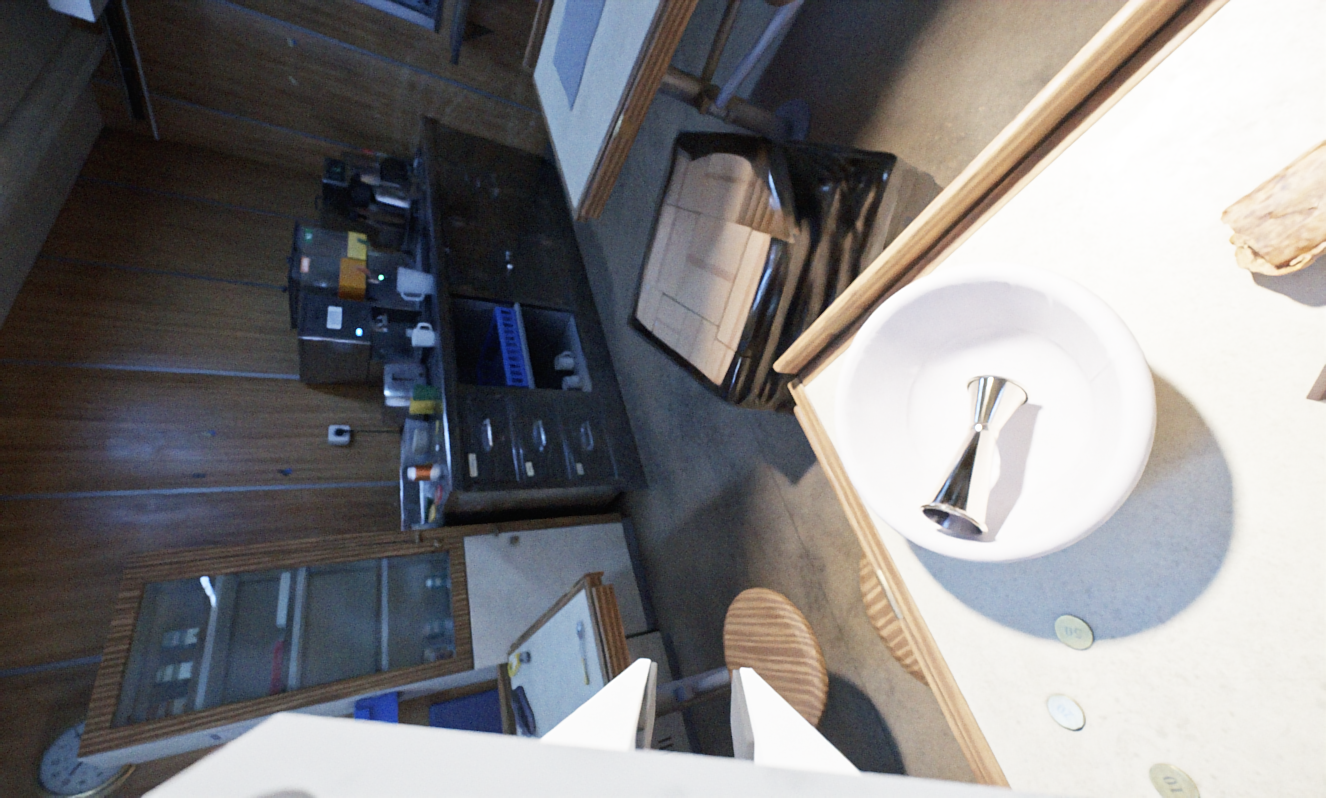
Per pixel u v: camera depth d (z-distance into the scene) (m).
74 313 2.216
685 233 1.407
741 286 1.202
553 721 1.318
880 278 0.533
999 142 0.427
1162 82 0.368
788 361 0.624
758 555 1.764
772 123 1.646
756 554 1.773
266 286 2.706
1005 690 0.438
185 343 2.354
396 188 3.222
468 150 3.248
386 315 2.455
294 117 3.041
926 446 0.485
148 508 1.945
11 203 1.857
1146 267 0.371
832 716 1.478
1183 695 0.346
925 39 1.317
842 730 1.447
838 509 1.489
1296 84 0.315
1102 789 0.380
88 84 2.652
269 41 2.721
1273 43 0.324
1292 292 0.313
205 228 2.742
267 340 2.540
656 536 2.334
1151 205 0.370
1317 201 0.282
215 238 2.735
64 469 1.899
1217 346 0.339
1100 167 0.396
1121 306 0.382
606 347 2.841
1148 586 0.363
